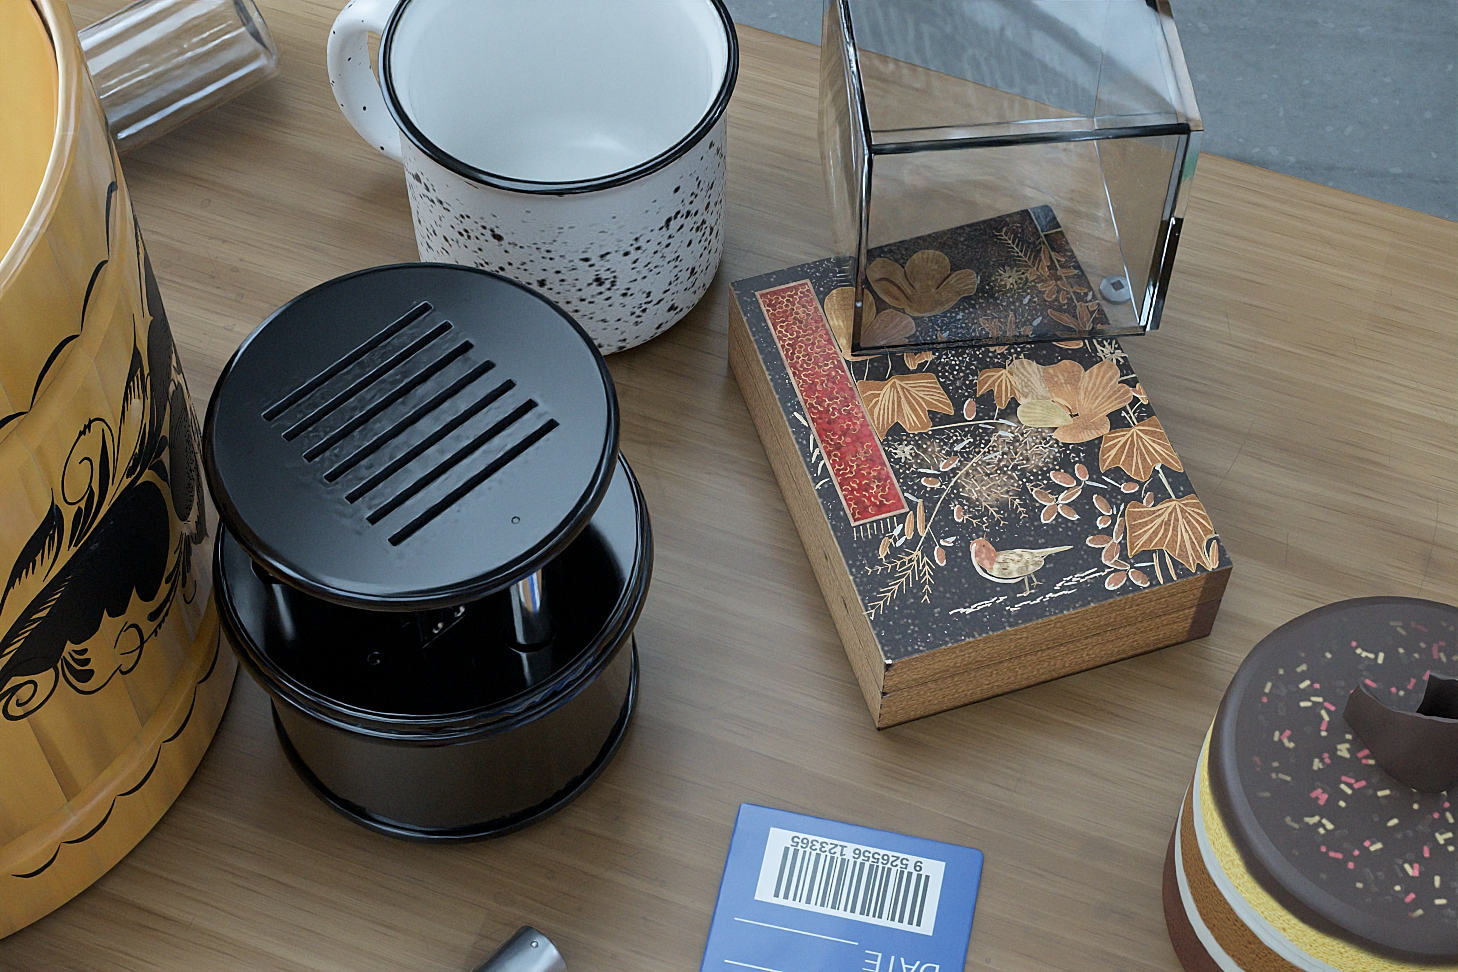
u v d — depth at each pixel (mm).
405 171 647
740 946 578
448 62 662
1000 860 591
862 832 594
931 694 602
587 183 603
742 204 703
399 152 688
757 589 632
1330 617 542
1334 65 1897
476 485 513
